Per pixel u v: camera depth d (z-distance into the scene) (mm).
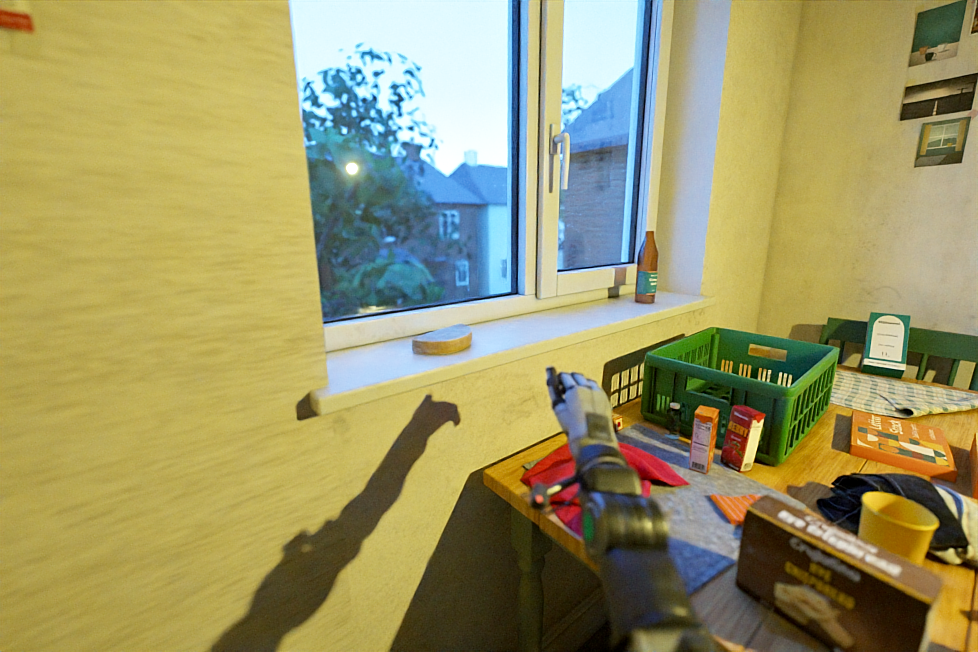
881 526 537
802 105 1506
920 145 1293
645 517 415
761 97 1388
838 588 455
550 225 1079
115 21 425
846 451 875
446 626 879
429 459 775
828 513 684
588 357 1031
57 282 431
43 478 450
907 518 562
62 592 476
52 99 408
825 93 1452
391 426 711
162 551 531
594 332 962
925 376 1361
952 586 552
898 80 1311
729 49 1204
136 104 446
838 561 452
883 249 1395
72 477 465
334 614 705
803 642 480
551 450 892
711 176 1273
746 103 1328
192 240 496
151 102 453
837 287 1504
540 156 1033
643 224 1364
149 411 498
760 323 1716
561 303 1192
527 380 906
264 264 548
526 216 1052
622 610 354
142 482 506
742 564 541
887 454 824
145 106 450
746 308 1623
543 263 1087
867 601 435
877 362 1269
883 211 1381
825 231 1507
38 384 435
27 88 397
